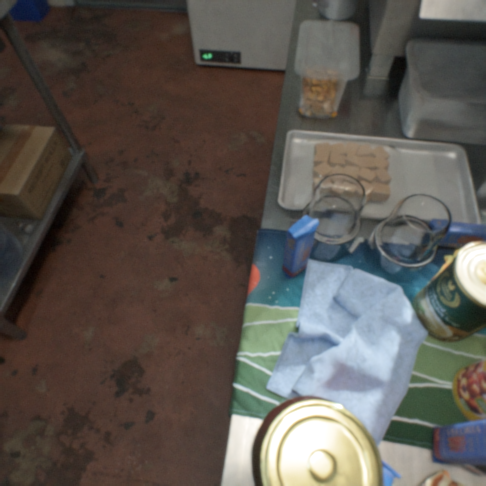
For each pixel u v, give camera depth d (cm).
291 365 45.2
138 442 121.5
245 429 42.2
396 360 45.1
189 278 152.0
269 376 45.0
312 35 83.4
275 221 57.0
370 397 43.3
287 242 44.8
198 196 174.4
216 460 118.2
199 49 214.6
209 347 137.0
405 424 41.9
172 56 234.5
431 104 58.0
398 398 43.1
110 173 183.7
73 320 144.1
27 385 132.0
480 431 32.5
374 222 56.4
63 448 121.3
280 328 48.1
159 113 206.2
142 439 121.9
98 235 164.6
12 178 133.2
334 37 82.7
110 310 145.8
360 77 74.9
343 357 42.0
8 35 115.2
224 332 139.8
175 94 214.5
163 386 130.3
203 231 163.9
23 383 132.4
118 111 208.2
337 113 69.5
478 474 39.3
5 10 107.5
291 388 44.0
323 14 86.8
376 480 25.4
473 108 57.4
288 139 63.7
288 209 58.1
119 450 120.5
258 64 217.2
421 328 45.6
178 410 126.1
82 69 230.3
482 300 36.4
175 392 129.2
